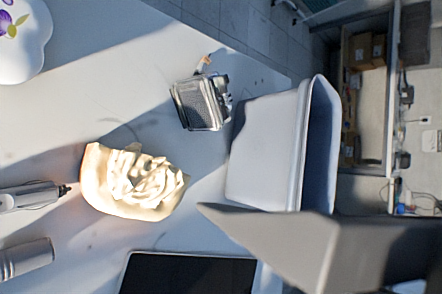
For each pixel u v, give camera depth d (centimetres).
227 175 41.7
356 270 6.8
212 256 39.5
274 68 210.0
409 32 209.6
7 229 21.3
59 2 23.4
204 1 147.6
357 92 288.6
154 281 31.5
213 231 40.6
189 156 36.2
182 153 35.2
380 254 7.2
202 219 38.7
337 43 299.1
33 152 22.4
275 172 35.7
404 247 7.8
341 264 6.5
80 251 25.6
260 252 8.3
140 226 30.7
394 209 231.1
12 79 18.3
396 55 210.6
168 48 32.7
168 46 32.7
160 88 32.1
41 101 22.7
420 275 8.7
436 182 243.3
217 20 156.5
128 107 29.0
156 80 31.6
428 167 247.2
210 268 39.2
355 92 287.2
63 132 24.1
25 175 22.0
